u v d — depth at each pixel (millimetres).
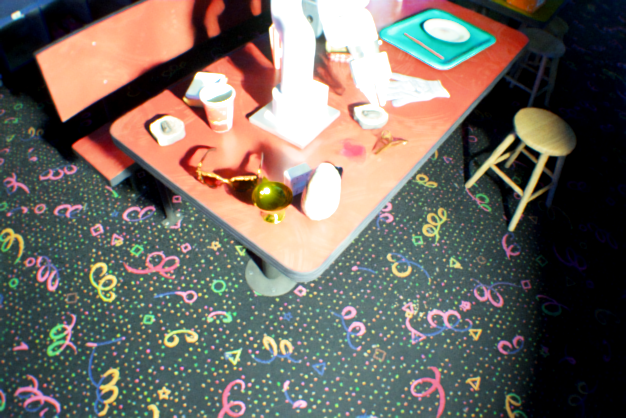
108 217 1887
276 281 1738
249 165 1115
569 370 1565
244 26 2997
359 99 1318
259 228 994
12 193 1934
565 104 2689
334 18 999
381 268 1818
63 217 1869
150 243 1818
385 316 1681
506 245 1932
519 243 1943
